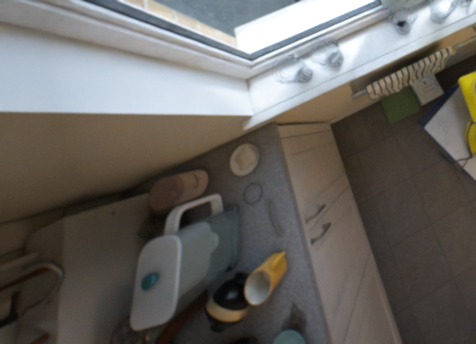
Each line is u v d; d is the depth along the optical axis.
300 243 0.792
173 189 0.756
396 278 1.443
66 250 0.628
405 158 1.677
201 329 0.725
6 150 0.361
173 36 0.502
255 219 0.822
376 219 1.554
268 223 0.816
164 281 0.580
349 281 1.003
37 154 0.409
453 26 0.847
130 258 0.740
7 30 0.324
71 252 0.635
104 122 0.414
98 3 0.380
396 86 0.990
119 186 0.800
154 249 0.604
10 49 0.319
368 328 0.986
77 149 0.455
